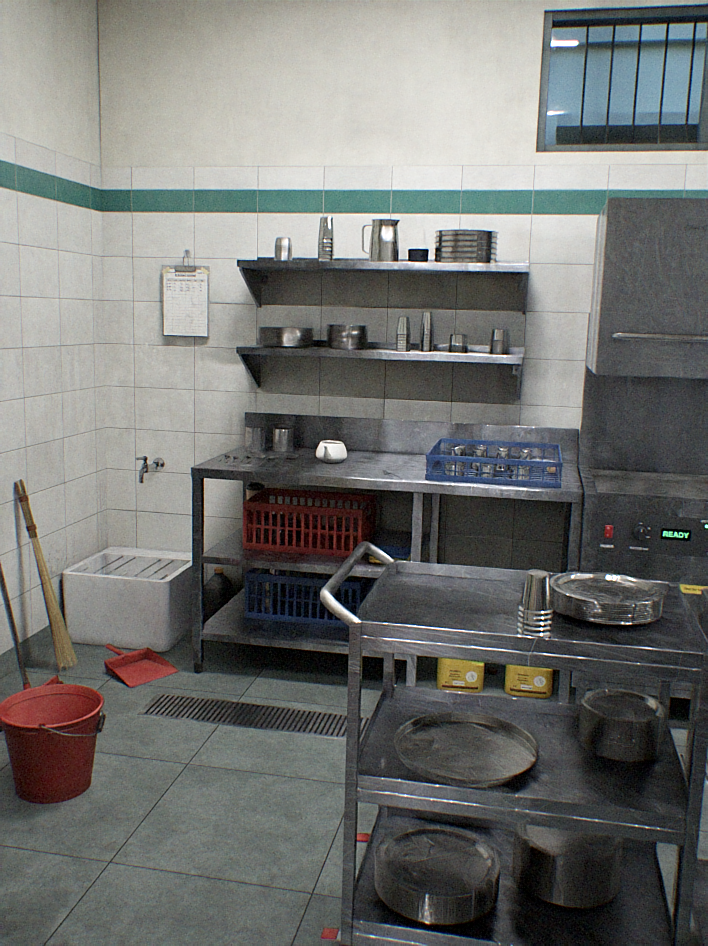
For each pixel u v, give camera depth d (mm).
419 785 1838
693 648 1792
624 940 1923
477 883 1998
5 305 3502
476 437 4004
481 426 3992
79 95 3961
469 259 3639
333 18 3867
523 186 3818
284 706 3449
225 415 4248
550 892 2027
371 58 3862
